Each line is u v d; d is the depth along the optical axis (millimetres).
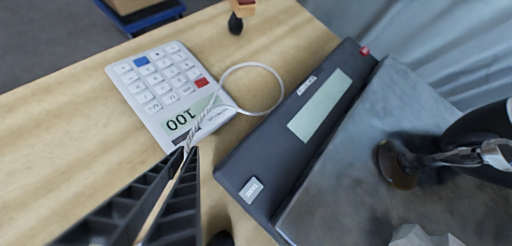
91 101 183
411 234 123
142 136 183
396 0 1219
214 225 170
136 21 1045
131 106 179
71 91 181
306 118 188
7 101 164
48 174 152
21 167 149
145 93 184
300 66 286
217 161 194
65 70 188
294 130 178
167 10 1140
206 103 197
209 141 200
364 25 1491
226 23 278
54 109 171
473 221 172
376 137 180
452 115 231
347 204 143
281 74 268
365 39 1495
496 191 197
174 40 239
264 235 179
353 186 151
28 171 149
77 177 156
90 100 183
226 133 209
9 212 137
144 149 179
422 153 189
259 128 170
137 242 150
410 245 117
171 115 182
